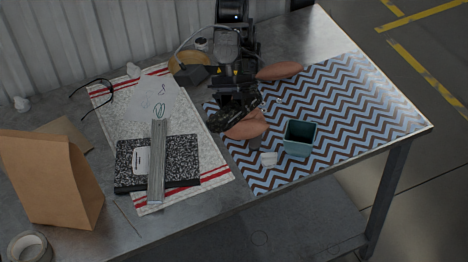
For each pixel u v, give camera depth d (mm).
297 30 1972
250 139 1623
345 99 1735
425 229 2432
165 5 1797
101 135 1686
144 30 1848
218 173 1566
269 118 1697
